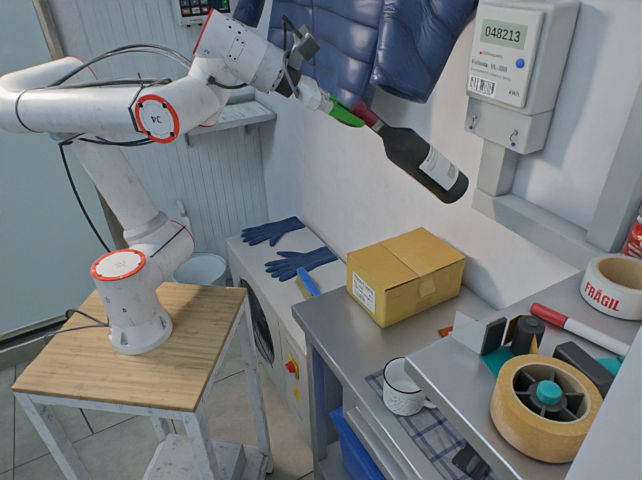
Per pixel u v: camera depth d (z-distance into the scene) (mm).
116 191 1043
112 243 2218
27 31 1672
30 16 1656
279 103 2049
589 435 245
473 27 993
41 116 802
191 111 732
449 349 620
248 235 2035
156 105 700
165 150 2204
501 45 843
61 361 1062
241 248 1967
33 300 2162
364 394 967
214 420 1949
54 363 1058
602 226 820
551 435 457
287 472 1751
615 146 800
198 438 1005
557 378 528
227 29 727
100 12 1817
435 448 861
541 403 492
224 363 2210
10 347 2188
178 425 1934
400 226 1474
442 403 562
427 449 859
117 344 1068
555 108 878
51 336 2258
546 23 768
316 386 1356
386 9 929
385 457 915
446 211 1251
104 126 771
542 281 1029
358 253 1183
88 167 1021
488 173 1009
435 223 1309
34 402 1033
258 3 1571
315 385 1351
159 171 2239
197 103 746
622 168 759
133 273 988
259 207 2626
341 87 1184
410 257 1161
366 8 1071
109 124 762
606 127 804
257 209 2627
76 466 1194
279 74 771
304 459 1792
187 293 1255
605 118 801
